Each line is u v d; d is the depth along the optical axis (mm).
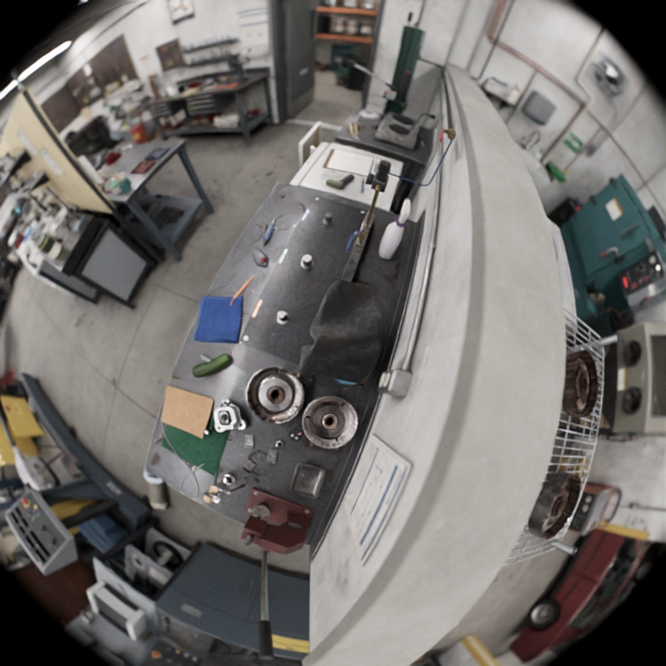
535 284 295
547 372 252
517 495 198
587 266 1248
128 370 1518
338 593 248
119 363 1524
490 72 951
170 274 1782
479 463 215
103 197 914
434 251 620
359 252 849
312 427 698
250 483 645
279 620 556
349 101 2928
